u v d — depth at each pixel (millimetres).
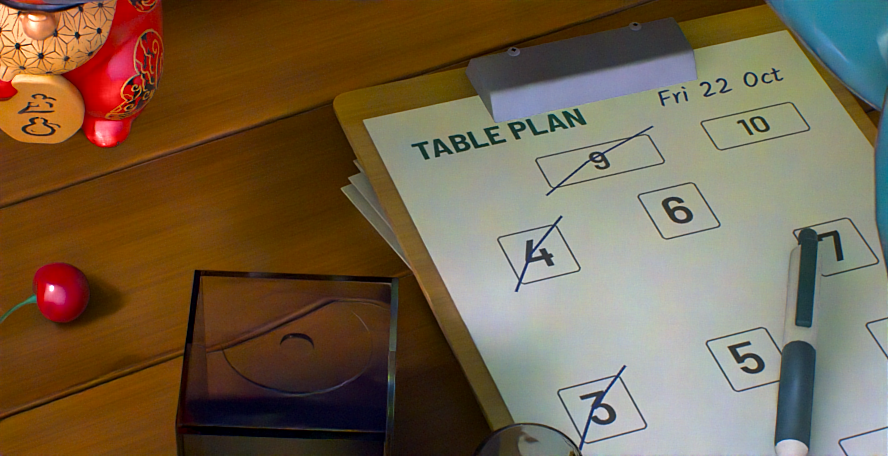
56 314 881
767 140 968
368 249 932
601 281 903
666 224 928
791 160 959
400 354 890
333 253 929
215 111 989
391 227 925
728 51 1010
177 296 908
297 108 994
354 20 1039
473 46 1029
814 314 881
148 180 956
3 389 868
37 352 883
